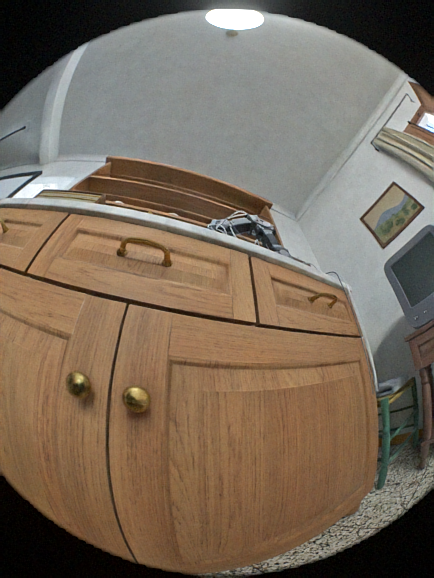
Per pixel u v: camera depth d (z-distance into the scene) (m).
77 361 0.173
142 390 0.170
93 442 0.123
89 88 0.437
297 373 0.309
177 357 0.240
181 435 0.182
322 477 0.176
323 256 1.541
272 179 1.636
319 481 0.169
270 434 0.217
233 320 0.319
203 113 1.028
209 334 0.279
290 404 0.260
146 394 0.170
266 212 1.297
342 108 0.752
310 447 0.217
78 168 1.052
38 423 0.093
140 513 0.073
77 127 0.808
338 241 1.375
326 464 0.198
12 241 0.184
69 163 1.054
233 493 0.138
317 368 0.336
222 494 0.134
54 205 0.259
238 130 1.189
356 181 1.146
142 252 0.315
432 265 0.366
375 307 0.950
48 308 0.183
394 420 0.519
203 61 0.505
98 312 0.222
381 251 0.943
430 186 0.434
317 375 0.322
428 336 0.344
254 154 1.404
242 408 0.231
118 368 0.196
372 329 0.937
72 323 0.194
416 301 0.437
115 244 0.302
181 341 0.255
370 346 0.917
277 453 0.199
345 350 0.397
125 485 0.101
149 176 1.083
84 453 0.106
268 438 0.212
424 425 0.198
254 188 1.747
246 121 1.102
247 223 0.755
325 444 0.227
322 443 0.227
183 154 1.395
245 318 0.325
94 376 0.174
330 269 1.435
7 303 0.139
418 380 0.489
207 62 0.519
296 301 0.418
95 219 0.307
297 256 1.479
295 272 0.484
